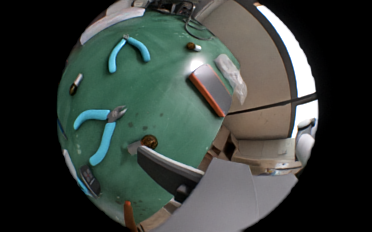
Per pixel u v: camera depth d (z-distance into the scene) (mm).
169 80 144
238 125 995
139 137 106
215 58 240
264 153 645
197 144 152
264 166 686
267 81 400
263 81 428
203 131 163
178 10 175
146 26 130
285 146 401
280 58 191
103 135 70
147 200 79
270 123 598
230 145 962
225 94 194
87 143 53
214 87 177
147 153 55
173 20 188
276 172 828
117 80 97
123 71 103
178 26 190
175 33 175
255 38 241
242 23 208
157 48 140
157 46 141
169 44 157
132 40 101
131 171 87
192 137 149
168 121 132
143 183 90
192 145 146
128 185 75
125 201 51
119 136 91
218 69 232
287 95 296
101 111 73
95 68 70
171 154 125
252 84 520
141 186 86
